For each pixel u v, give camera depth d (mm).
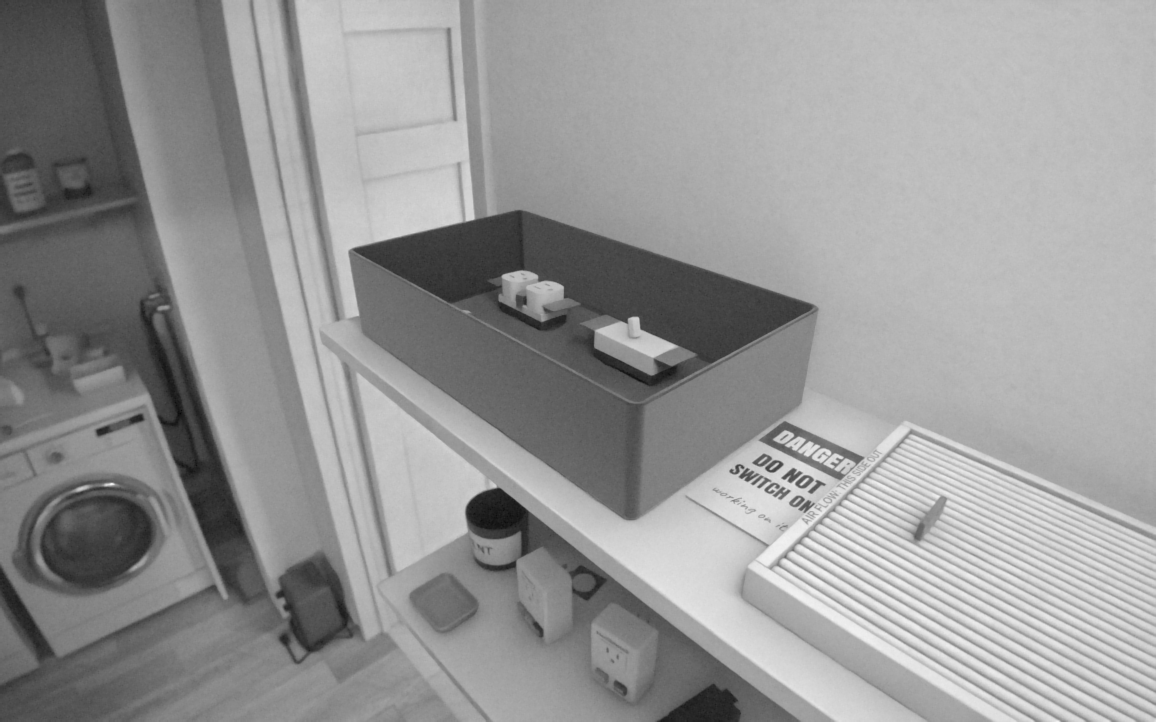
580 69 599
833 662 300
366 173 1564
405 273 621
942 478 390
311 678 2012
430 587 779
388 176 1626
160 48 1411
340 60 1420
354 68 1465
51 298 2165
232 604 2264
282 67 1372
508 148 718
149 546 2058
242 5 1268
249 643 2118
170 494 2098
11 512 1742
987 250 394
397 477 1955
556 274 681
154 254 2084
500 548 790
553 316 612
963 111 377
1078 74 325
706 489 411
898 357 462
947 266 416
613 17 551
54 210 1882
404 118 1606
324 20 1361
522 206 733
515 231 697
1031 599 302
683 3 496
